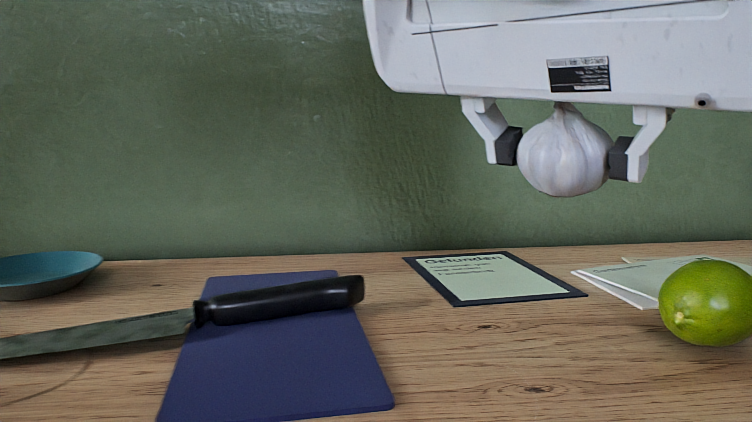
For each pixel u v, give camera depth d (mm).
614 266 547
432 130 639
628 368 342
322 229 645
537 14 253
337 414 291
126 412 296
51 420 289
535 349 371
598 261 592
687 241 693
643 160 278
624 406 297
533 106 646
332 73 617
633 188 674
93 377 337
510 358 358
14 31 578
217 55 602
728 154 679
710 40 216
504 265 575
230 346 372
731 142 677
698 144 673
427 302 467
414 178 646
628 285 486
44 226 613
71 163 605
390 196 646
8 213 607
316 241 646
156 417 284
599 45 242
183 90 605
